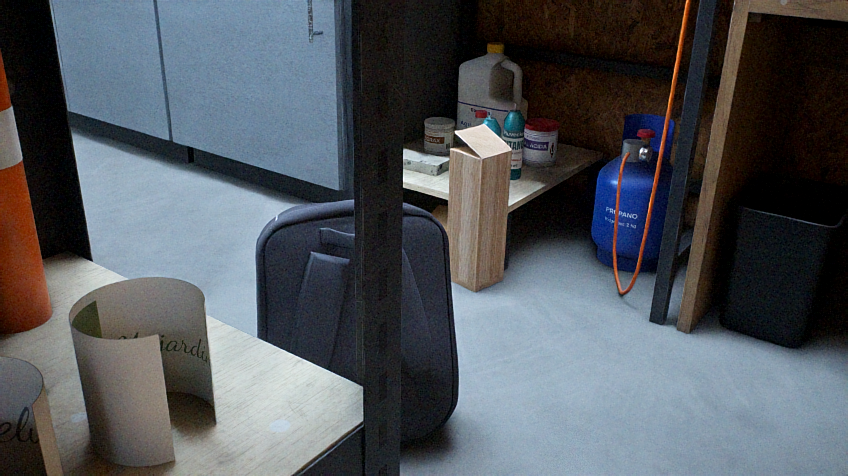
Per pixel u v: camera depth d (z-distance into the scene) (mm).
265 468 470
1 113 548
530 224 2167
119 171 2490
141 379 446
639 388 1464
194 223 2125
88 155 2627
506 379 1481
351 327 1171
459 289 1808
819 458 1292
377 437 525
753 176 1762
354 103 473
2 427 434
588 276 1883
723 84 1441
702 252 1569
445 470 1247
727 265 1624
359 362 548
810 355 1581
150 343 439
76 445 486
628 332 1648
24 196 581
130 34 2423
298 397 536
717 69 1991
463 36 2338
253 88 2174
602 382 1479
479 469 1251
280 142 2181
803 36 1763
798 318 1567
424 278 1187
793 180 1724
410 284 1171
